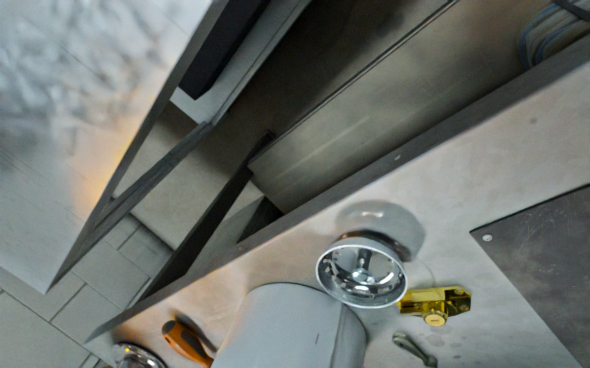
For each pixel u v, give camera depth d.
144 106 0.386
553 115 0.236
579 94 0.225
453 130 0.271
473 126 0.256
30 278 0.697
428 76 0.871
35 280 0.695
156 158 1.610
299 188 1.174
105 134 0.425
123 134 0.417
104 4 0.333
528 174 0.262
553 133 0.242
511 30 0.771
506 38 0.782
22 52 0.392
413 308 0.364
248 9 0.890
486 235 0.295
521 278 0.310
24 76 0.411
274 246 0.383
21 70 0.407
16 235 0.619
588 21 0.558
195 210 1.727
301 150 1.091
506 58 0.803
